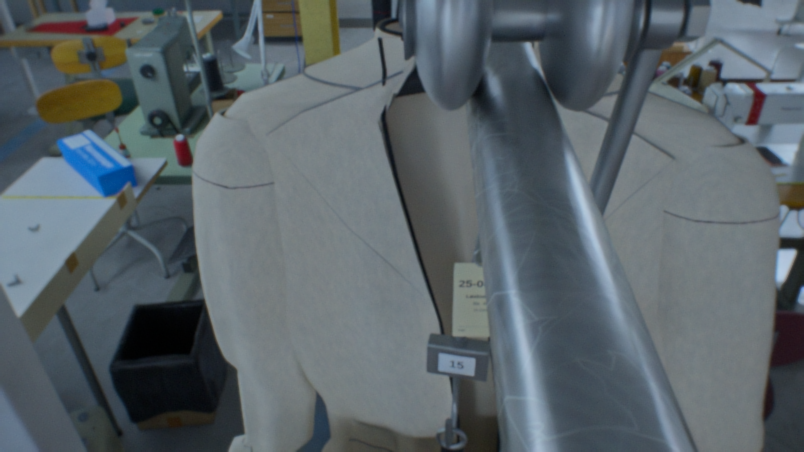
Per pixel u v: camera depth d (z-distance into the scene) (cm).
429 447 71.8
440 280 66.1
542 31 15.9
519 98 15.2
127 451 211.4
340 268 60.2
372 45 48.6
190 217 335.7
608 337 8.3
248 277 62.9
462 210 60.5
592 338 8.2
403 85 50.8
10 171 384.1
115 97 284.7
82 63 311.8
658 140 47.1
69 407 227.8
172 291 275.1
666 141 47.0
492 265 10.8
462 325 46.2
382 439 75.6
